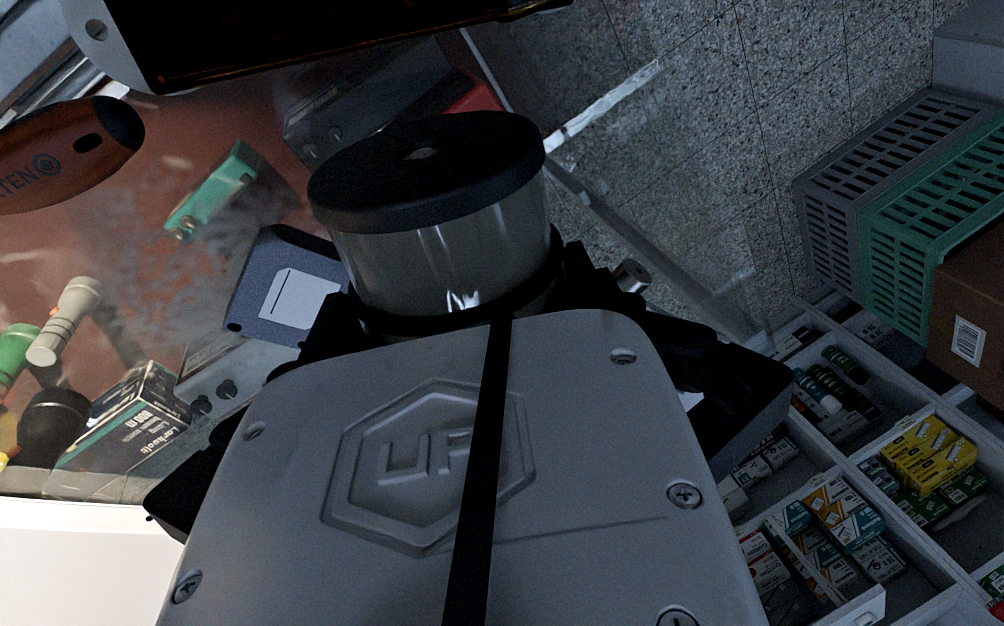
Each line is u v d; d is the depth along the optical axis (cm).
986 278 113.0
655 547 7.0
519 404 9.9
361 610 6.8
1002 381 122.5
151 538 26.5
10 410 72.1
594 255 148.9
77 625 28.6
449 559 7.2
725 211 155.3
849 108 147.8
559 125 122.7
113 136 15.6
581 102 121.1
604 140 128.7
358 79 52.8
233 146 59.7
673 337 13.7
